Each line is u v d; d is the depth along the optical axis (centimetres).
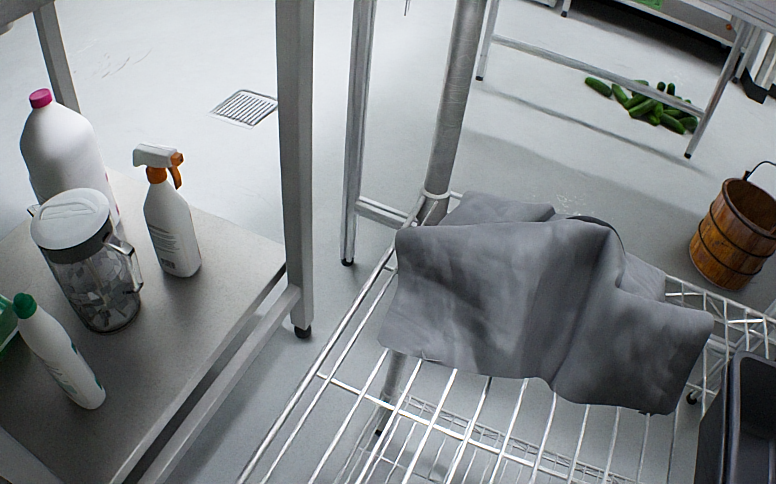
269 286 90.7
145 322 81.0
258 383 100.8
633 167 168.8
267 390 99.8
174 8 244.8
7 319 71.2
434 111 181.6
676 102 167.6
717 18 270.2
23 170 142.8
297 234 86.1
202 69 194.3
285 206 82.9
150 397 71.3
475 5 37.1
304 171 77.5
